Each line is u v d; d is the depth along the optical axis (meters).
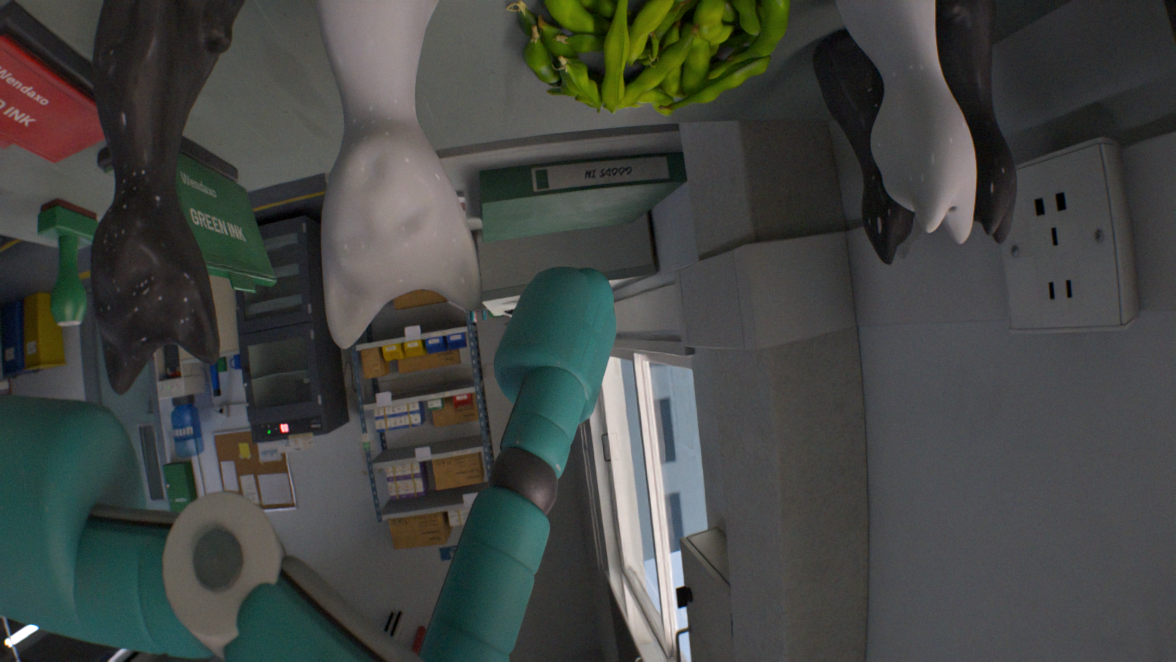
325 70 0.195
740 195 0.464
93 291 0.072
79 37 0.095
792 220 0.458
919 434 0.391
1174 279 0.133
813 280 0.433
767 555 0.477
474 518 0.077
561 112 0.310
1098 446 0.203
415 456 3.078
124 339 0.077
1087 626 0.193
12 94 0.076
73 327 2.798
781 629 0.450
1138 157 0.149
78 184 0.178
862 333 0.467
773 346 0.423
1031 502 0.261
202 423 3.121
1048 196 0.195
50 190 0.164
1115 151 0.158
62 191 0.173
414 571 3.440
